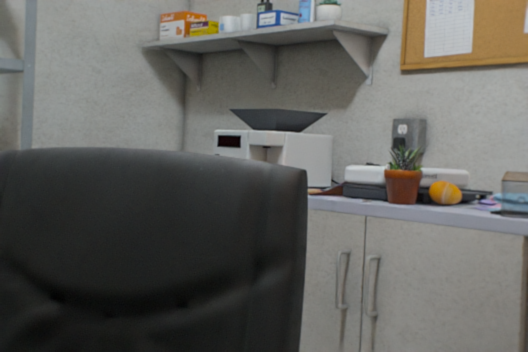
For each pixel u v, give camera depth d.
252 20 3.100
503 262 1.708
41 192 1.199
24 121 2.767
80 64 3.321
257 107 3.256
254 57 3.116
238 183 1.078
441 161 2.580
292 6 3.118
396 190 1.981
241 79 3.337
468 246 1.771
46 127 3.244
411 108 2.675
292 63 3.109
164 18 3.444
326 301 2.084
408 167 1.978
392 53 2.742
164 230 1.101
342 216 2.049
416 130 2.606
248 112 2.705
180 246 1.085
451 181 2.256
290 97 3.112
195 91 3.573
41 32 3.217
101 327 1.134
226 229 1.064
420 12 2.645
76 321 1.151
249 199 1.068
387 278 1.936
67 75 3.289
